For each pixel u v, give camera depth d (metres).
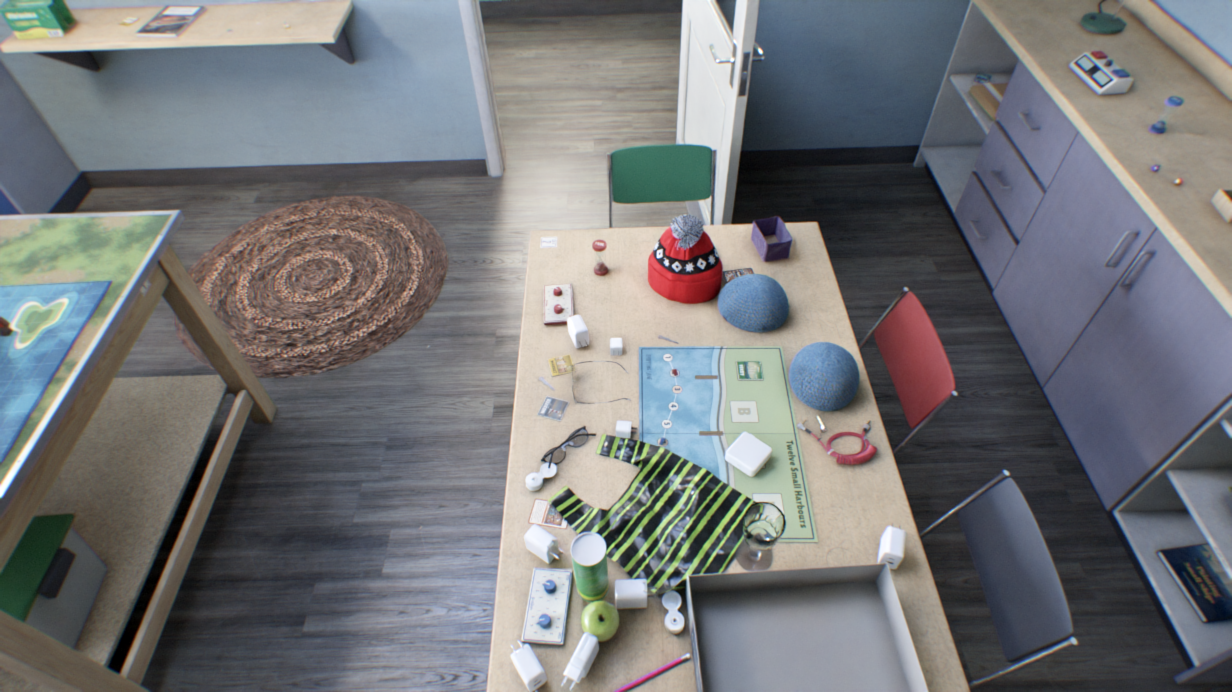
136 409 2.431
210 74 3.235
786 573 1.381
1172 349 1.951
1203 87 2.371
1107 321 2.206
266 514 2.410
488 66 3.283
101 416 2.415
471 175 3.668
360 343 2.911
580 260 2.099
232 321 3.015
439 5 3.022
